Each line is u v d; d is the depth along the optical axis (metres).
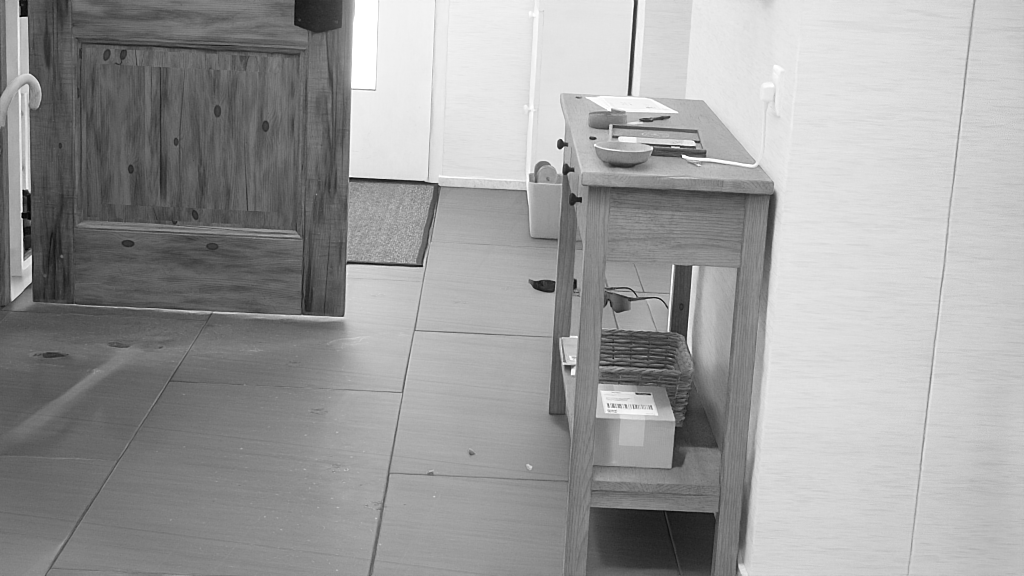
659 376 3.573
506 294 5.478
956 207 3.094
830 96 3.044
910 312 3.140
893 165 3.075
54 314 4.971
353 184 7.138
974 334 3.151
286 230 4.998
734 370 3.217
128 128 4.917
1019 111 3.053
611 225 3.155
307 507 3.609
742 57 3.673
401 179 7.290
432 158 7.253
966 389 3.176
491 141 7.197
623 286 5.661
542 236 6.308
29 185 6.098
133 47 4.870
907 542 3.248
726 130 3.698
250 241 4.993
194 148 4.932
